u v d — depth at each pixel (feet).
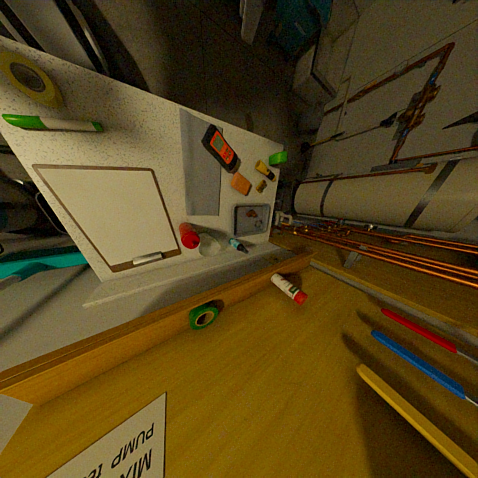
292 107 4.488
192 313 0.697
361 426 0.453
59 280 1.260
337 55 4.153
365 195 3.176
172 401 0.500
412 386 0.555
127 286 1.128
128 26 2.139
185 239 0.939
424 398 0.521
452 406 0.501
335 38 4.077
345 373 0.593
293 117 4.679
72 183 0.847
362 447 0.414
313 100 4.605
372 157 4.026
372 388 0.547
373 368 0.613
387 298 1.115
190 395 0.517
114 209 1.018
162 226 1.268
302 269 1.476
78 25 1.022
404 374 0.593
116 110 0.832
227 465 0.381
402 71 3.068
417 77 3.087
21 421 0.468
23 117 0.648
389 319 0.872
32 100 0.667
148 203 1.127
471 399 0.476
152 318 0.603
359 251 1.363
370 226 2.628
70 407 0.479
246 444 0.415
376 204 3.050
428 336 0.699
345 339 0.740
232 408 0.487
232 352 0.667
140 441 0.414
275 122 4.367
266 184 1.808
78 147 0.809
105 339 0.506
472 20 2.441
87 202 0.920
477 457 0.401
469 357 0.606
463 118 2.542
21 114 0.666
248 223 1.915
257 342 0.716
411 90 3.193
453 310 0.938
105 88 0.775
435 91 2.772
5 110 0.639
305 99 4.567
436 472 0.377
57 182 0.812
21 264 1.115
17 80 0.601
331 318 0.872
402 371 0.604
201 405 0.492
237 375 0.580
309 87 4.074
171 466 0.378
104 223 1.019
